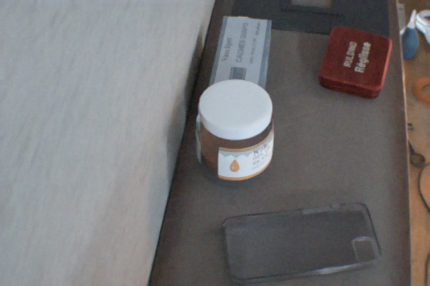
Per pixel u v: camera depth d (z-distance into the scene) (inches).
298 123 32.37
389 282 26.69
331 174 30.36
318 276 26.94
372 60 33.99
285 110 32.92
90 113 16.83
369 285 26.63
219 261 27.44
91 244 18.05
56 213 14.90
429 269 52.54
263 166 29.46
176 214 28.96
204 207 29.20
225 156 28.30
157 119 25.61
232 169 28.80
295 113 32.79
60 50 14.08
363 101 33.34
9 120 11.78
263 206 29.23
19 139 12.35
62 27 14.03
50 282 14.82
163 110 26.63
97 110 17.43
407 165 30.68
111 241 20.26
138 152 22.88
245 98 28.49
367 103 33.25
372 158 30.96
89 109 16.70
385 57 34.15
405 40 67.03
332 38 35.07
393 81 34.30
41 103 13.32
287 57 35.41
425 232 54.89
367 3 38.34
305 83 34.15
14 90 11.86
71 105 15.25
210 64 35.04
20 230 12.78
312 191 29.74
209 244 27.97
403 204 29.24
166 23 25.31
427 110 64.05
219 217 28.86
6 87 11.49
